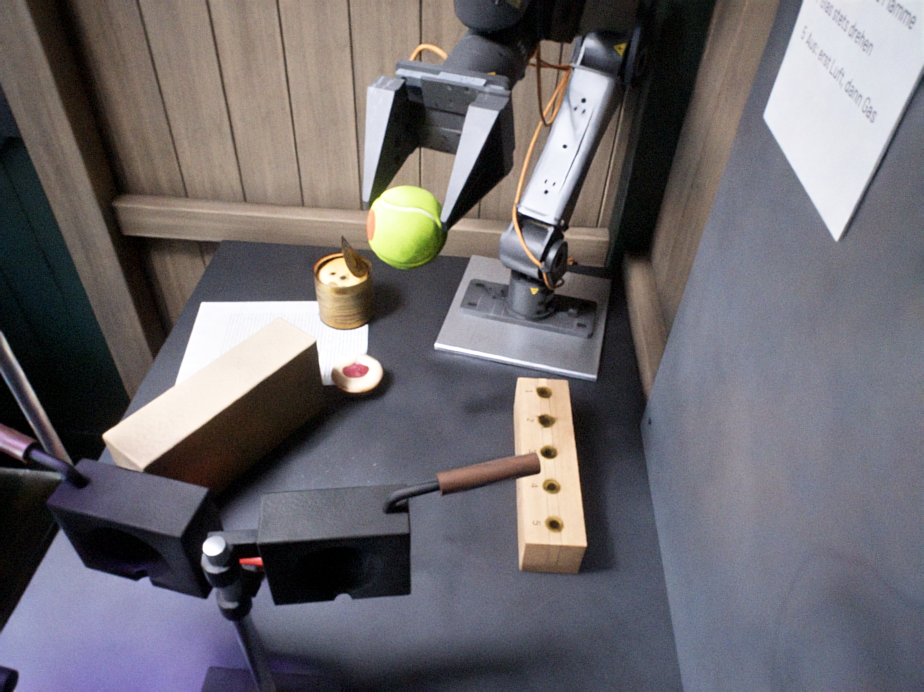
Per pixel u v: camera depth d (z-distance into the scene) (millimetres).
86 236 1138
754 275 541
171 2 946
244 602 483
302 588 493
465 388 900
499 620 674
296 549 459
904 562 333
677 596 669
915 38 350
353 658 642
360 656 644
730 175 611
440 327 986
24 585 1512
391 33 954
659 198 1033
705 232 668
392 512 471
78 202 1094
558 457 754
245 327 968
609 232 1128
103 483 478
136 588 683
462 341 951
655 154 986
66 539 719
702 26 868
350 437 833
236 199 1150
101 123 1074
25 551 1571
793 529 447
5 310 1356
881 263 371
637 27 821
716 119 815
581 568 718
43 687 613
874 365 370
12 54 941
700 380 650
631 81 867
